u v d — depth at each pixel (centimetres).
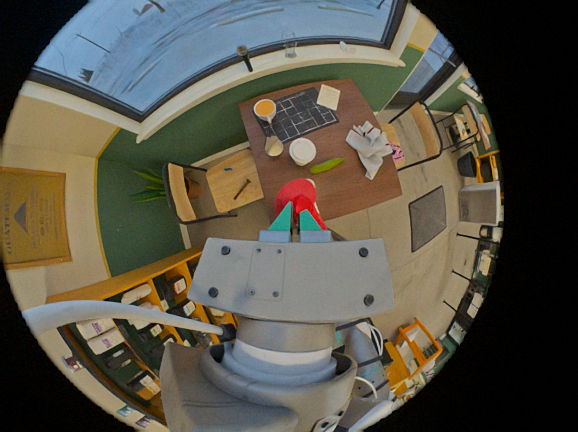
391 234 100.0
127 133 66.2
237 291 7.1
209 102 70.6
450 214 62.2
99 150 63.7
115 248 74.8
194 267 123.7
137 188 108.9
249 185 94.8
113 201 82.5
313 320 5.0
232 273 7.9
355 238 112.7
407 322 71.5
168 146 101.6
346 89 51.2
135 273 74.2
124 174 96.4
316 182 57.1
